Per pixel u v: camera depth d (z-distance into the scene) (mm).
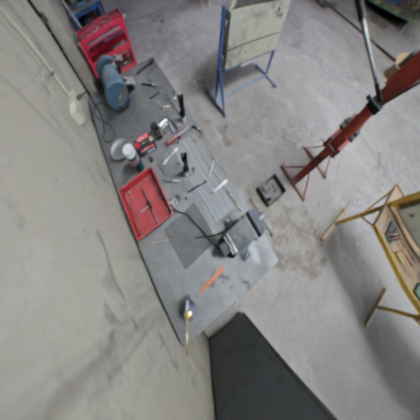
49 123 471
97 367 272
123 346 387
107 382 273
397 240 990
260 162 1951
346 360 1396
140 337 485
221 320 1532
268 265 836
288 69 2404
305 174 1614
